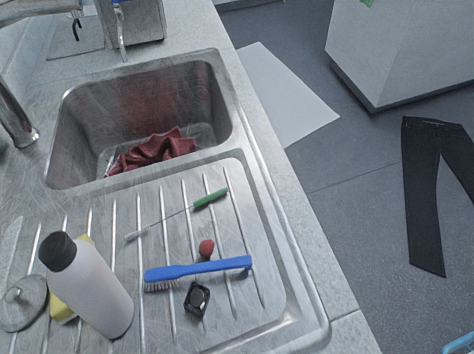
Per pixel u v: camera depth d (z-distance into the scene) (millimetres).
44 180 506
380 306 1230
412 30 1562
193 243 425
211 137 833
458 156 1732
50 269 244
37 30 803
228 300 375
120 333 347
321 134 1899
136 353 341
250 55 2546
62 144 604
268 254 413
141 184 500
